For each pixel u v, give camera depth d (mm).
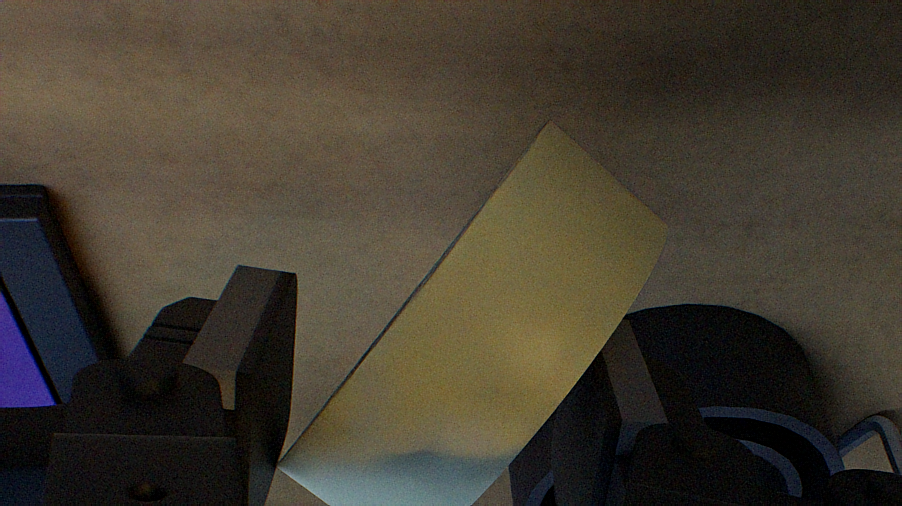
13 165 219
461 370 123
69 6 197
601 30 213
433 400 124
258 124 218
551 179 129
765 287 270
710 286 267
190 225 234
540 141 131
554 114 225
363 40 208
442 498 130
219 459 84
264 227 237
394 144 225
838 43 222
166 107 213
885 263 270
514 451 126
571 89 221
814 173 246
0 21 198
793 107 232
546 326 124
